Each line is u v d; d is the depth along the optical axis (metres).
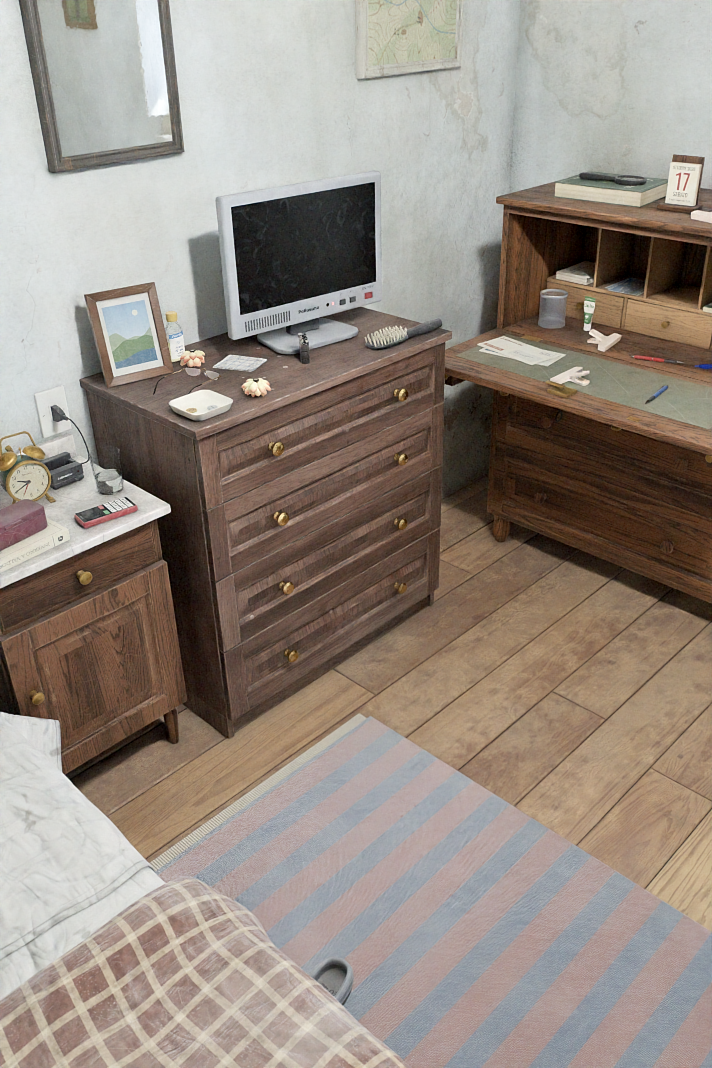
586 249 3.026
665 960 1.846
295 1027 1.145
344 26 2.427
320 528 2.361
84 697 2.079
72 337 2.168
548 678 2.600
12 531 1.847
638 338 2.749
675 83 2.650
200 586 2.209
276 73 2.326
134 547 2.054
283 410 2.123
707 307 2.600
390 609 2.714
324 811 2.194
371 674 2.630
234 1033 1.143
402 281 2.928
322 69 2.424
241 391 2.125
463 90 2.833
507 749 2.365
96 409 2.236
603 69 2.779
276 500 2.220
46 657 1.970
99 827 1.446
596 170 2.916
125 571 2.059
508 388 2.456
